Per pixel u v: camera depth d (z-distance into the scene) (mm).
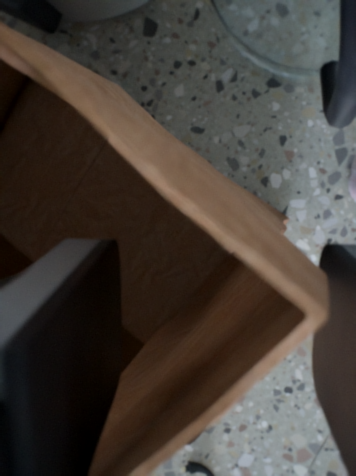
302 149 379
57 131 417
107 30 405
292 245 61
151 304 409
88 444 53
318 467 392
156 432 52
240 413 403
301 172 380
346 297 55
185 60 393
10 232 432
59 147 417
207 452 411
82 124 411
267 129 383
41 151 420
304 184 380
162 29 396
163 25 395
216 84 389
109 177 412
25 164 424
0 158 430
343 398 56
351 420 53
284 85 378
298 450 395
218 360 64
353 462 52
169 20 394
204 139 394
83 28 409
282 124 381
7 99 397
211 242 395
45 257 57
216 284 308
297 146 379
